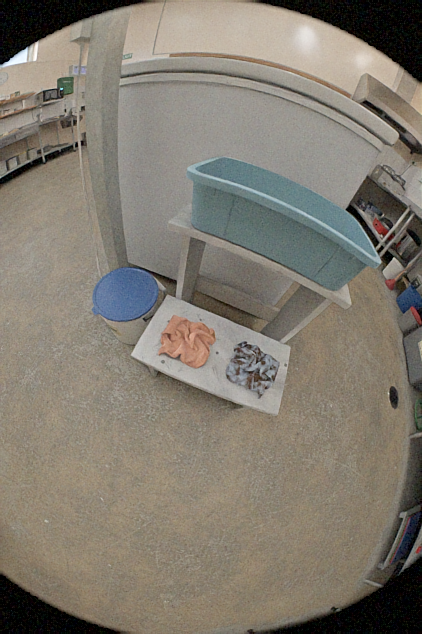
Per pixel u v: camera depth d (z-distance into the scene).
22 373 0.541
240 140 0.324
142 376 0.654
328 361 0.817
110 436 0.522
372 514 0.362
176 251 0.711
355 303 1.110
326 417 0.665
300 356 0.805
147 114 0.305
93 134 0.263
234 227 0.288
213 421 0.612
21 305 0.683
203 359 0.450
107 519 0.353
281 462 0.553
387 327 1.078
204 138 0.344
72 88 1.279
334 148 0.246
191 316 0.523
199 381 0.436
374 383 0.792
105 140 0.286
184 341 0.472
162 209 0.574
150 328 0.484
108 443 0.508
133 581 0.195
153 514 0.401
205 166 0.270
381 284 1.414
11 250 0.847
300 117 0.221
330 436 0.620
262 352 0.478
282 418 0.648
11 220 1.021
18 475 0.329
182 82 0.214
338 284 0.286
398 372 0.869
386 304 1.245
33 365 0.572
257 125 0.277
